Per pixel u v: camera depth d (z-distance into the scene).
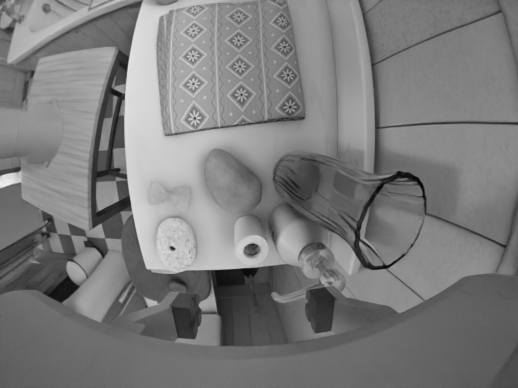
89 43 0.494
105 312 0.680
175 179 0.267
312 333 0.459
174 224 0.251
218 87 0.244
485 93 0.071
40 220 0.759
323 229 0.229
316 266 0.179
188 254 0.259
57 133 0.267
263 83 0.249
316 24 0.252
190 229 0.266
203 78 0.237
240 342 0.753
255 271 1.128
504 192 0.066
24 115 0.155
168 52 0.217
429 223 0.151
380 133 0.225
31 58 0.300
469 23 0.056
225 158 0.235
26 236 0.569
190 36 0.218
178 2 0.206
